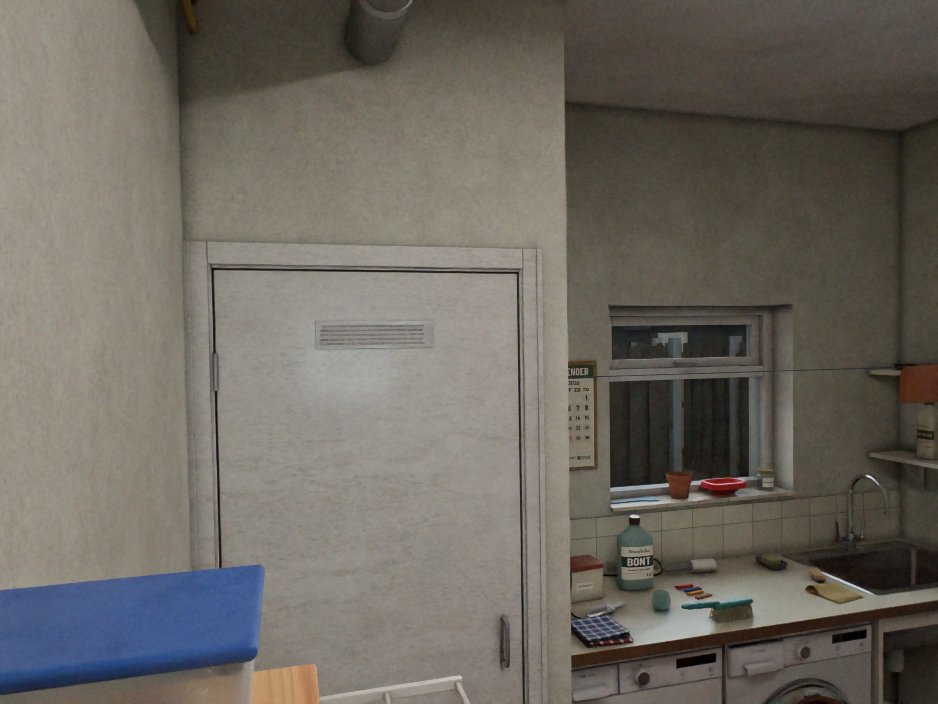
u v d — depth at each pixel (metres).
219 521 1.677
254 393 1.664
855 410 3.123
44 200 0.671
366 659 1.754
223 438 1.647
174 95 1.524
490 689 1.848
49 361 0.674
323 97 1.690
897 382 3.185
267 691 0.411
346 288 1.718
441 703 1.811
